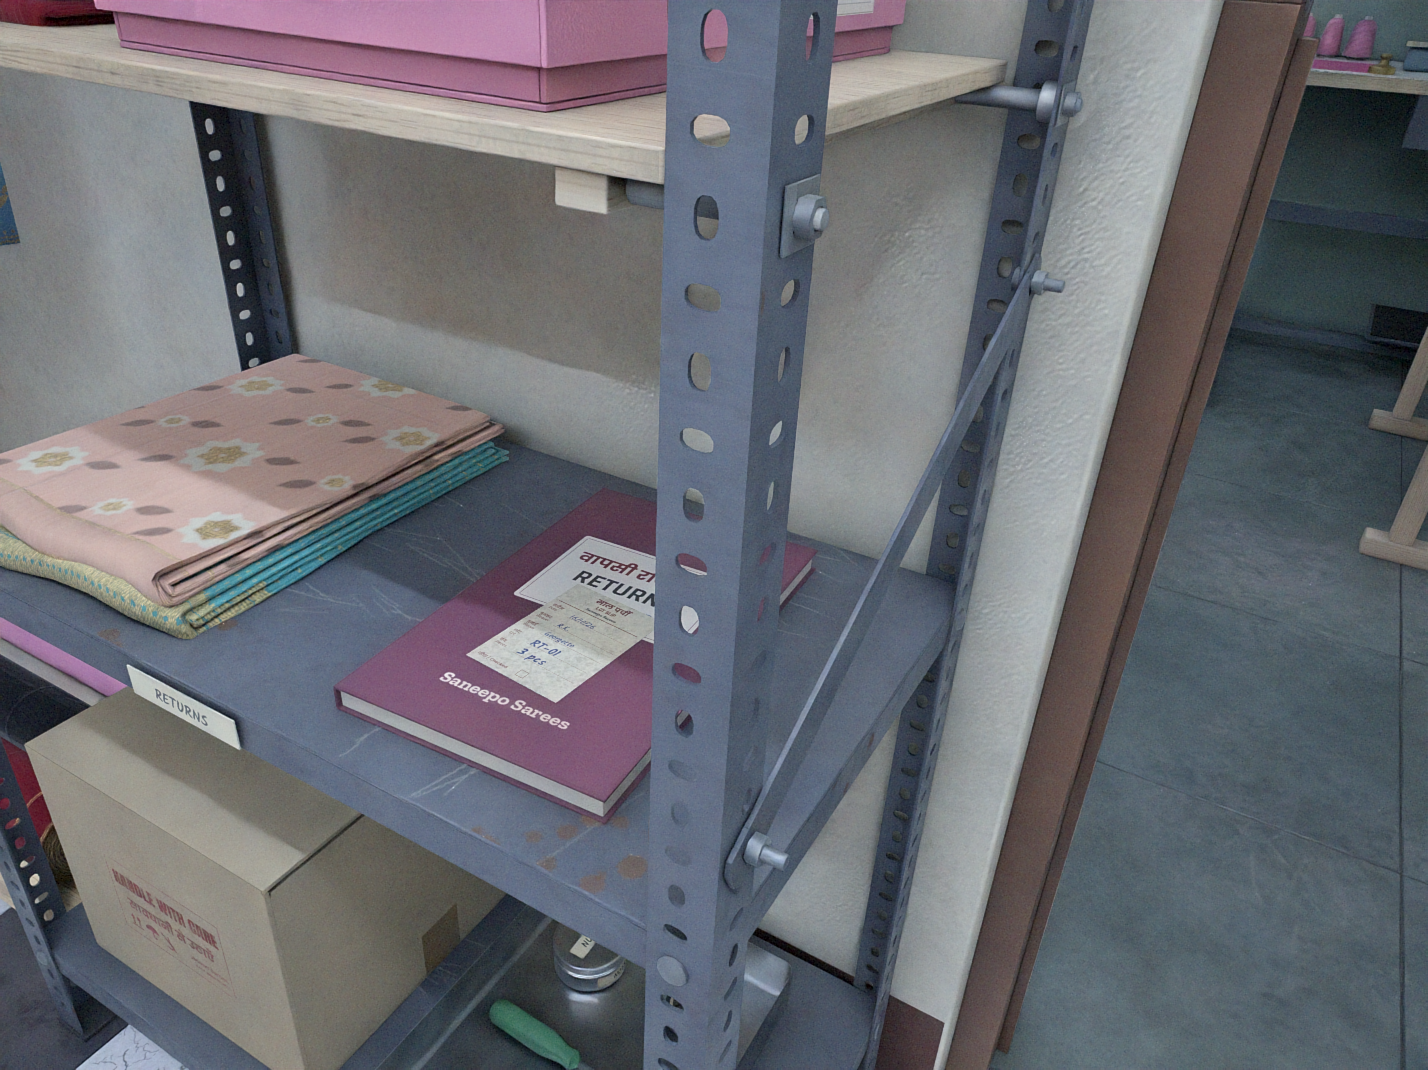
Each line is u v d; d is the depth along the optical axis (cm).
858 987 103.3
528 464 92.3
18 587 72.5
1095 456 70.7
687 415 35.9
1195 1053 113.6
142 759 89.8
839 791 61.5
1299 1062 113.3
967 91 56.6
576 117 36.8
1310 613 190.6
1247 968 123.4
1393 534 206.4
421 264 94.3
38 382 138.1
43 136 115.0
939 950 97.1
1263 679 172.6
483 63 37.7
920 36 64.8
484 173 86.4
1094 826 142.0
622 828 55.6
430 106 37.3
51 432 142.0
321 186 96.6
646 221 80.4
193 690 64.4
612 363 87.9
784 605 74.4
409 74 39.6
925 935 97.2
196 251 109.9
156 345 120.9
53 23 53.3
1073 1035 114.7
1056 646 82.8
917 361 73.8
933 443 75.8
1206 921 129.0
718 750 42.1
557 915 53.9
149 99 103.7
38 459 79.7
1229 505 226.5
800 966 105.1
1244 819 144.5
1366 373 302.5
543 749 58.0
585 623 68.5
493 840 54.4
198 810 85.1
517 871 54.1
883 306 73.4
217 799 86.2
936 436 75.5
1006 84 63.4
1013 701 81.6
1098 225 64.1
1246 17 59.8
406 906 95.5
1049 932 126.4
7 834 99.0
